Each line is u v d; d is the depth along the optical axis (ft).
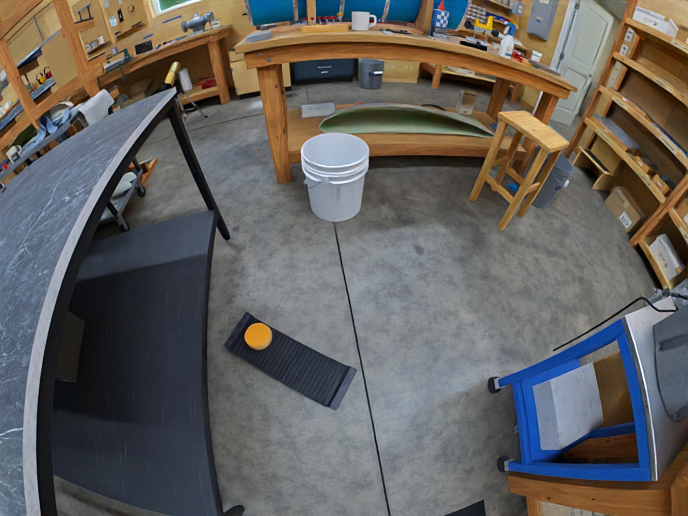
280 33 2.888
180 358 2.394
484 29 3.146
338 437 2.633
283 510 2.086
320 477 2.352
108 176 1.211
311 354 3.125
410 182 4.964
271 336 3.151
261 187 4.915
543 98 3.681
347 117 4.992
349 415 2.782
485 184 5.045
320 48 2.780
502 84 4.787
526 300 3.523
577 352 1.436
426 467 2.365
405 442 2.567
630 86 3.151
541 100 3.762
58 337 0.735
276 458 2.470
